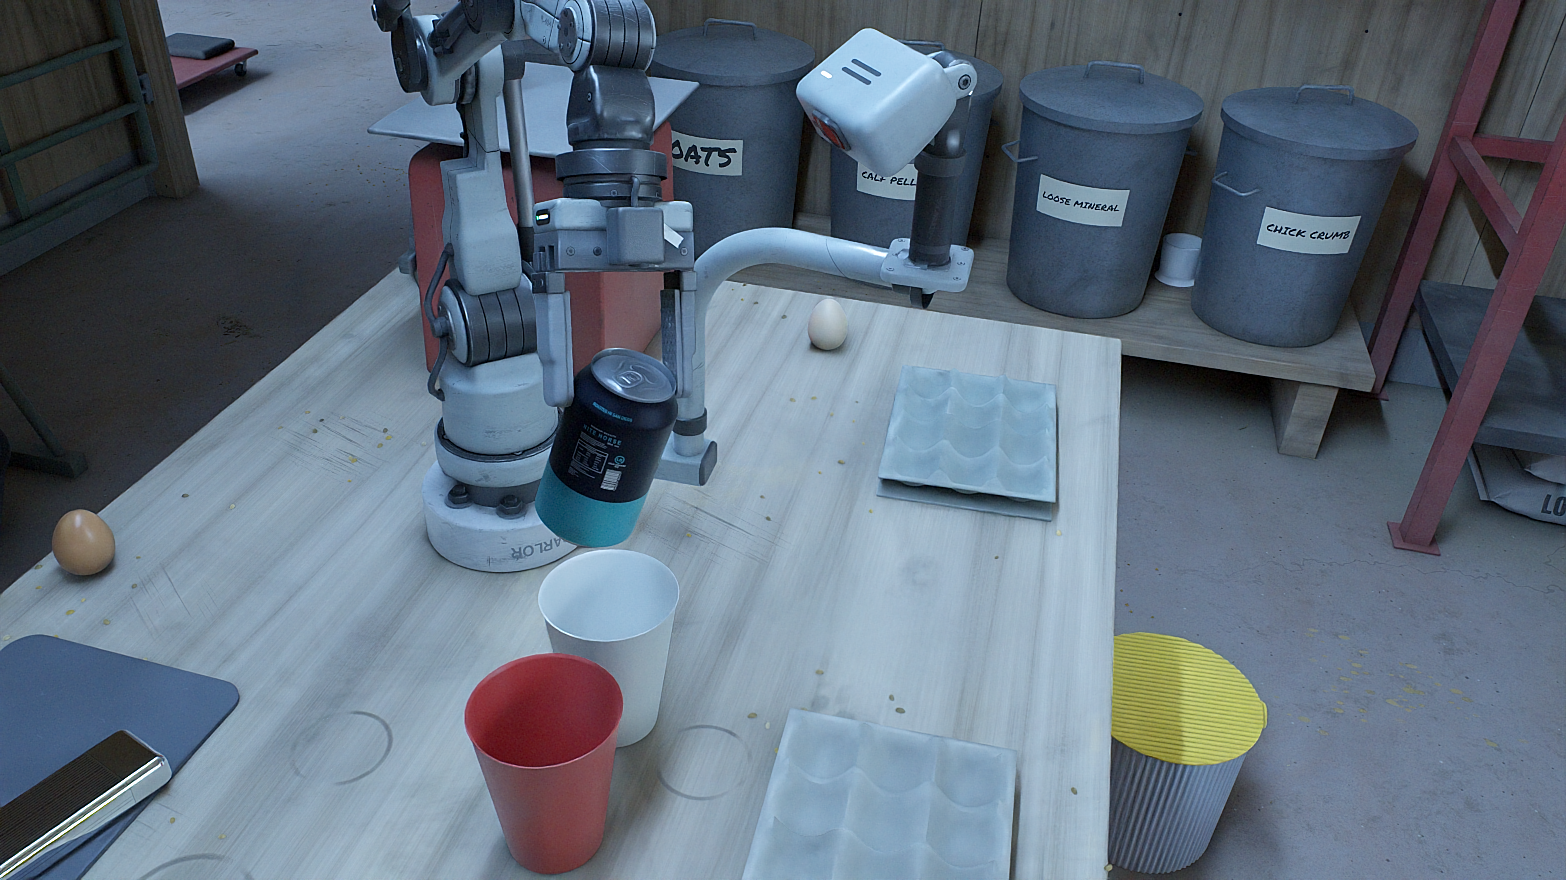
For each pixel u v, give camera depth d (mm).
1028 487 1148
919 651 966
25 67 3206
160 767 807
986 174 3055
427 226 1198
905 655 961
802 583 1029
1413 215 2813
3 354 2907
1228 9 2722
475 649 947
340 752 855
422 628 964
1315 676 2170
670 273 663
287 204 3714
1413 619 2312
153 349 2955
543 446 1002
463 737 872
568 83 1275
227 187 3804
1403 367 3055
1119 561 2422
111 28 3446
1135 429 2838
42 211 3338
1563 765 2017
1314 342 2703
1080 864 802
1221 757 1665
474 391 955
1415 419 2928
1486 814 1924
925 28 2904
